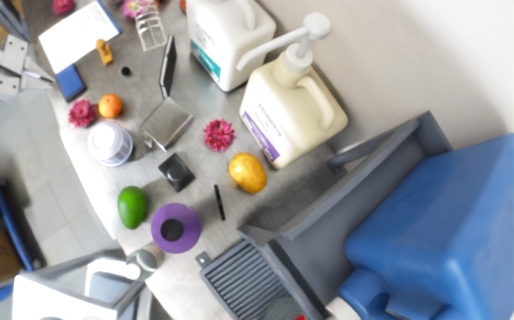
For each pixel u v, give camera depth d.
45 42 0.592
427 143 0.367
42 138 1.340
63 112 0.571
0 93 0.298
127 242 0.541
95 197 0.547
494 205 0.161
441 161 0.297
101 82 0.608
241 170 0.559
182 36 0.681
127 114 0.604
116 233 0.540
